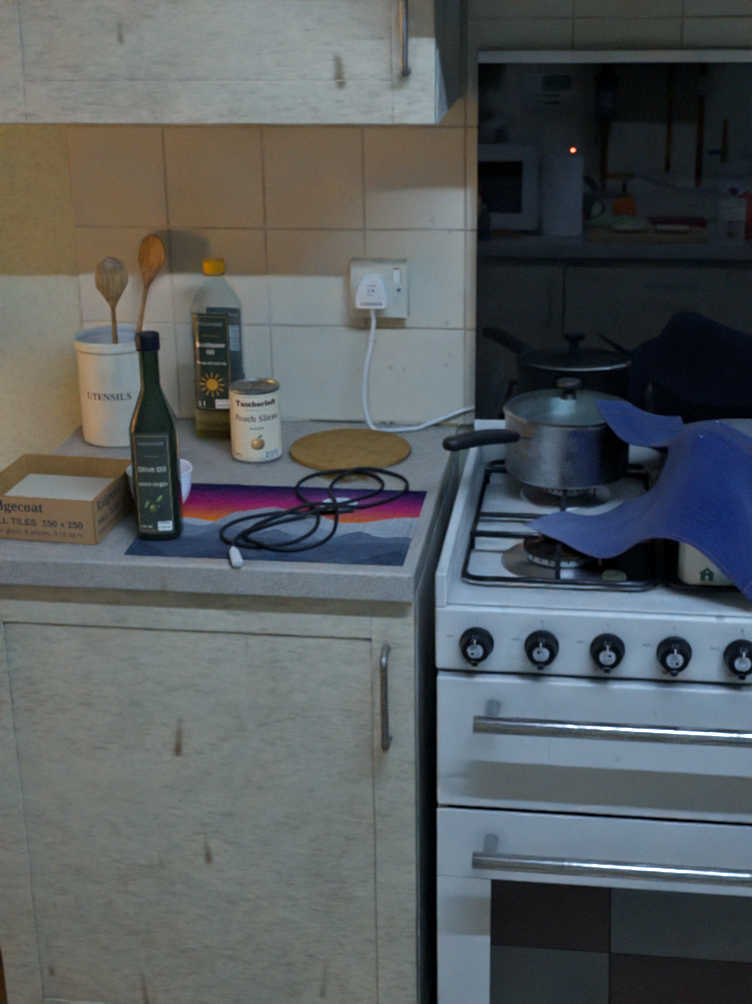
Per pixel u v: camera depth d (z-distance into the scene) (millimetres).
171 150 2408
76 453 2399
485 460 2441
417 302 2437
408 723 2043
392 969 2180
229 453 2388
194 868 2172
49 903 2227
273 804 2118
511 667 1974
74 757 2136
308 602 2002
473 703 1987
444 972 2135
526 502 2281
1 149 2453
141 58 2055
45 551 2037
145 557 2013
